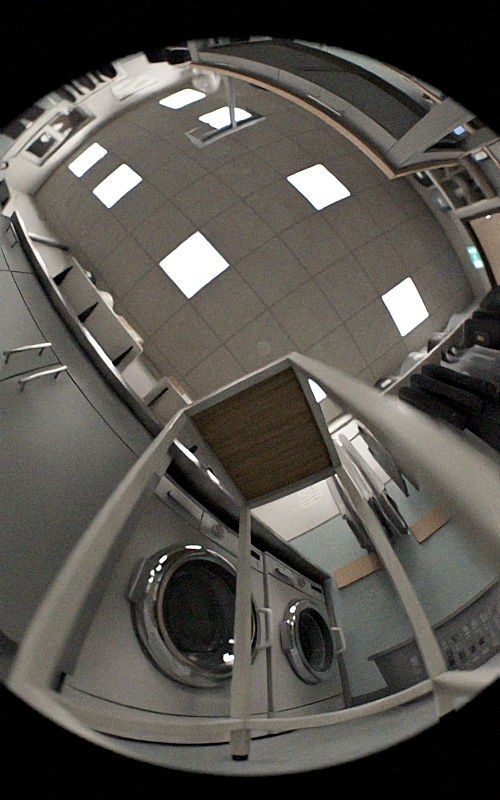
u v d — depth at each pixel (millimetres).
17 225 421
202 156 1515
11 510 213
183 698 173
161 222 1844
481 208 798
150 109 969
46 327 511
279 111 1133
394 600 702
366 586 886
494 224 1306
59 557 244
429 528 877
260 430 704
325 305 2162
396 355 2311
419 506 1051
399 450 141
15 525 204
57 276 1373
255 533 906
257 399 671
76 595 137
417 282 1990
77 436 455
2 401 290
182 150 1455
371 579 903
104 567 309
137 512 481
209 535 705
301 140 1382
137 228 1850
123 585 345
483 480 68
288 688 313
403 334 2223
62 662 88
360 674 423
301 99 253
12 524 200
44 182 1275
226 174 1636
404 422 146
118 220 1787
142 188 1649
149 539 502
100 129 995
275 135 1366
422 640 149
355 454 1132
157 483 612
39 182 1185
